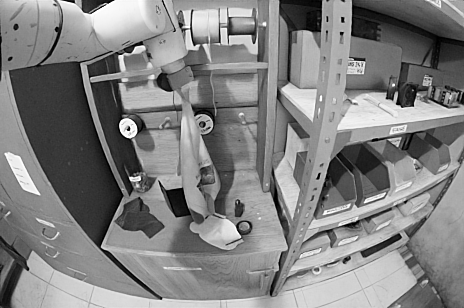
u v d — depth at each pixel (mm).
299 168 703
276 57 568
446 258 585
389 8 562
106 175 651
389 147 766
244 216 676
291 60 707
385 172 603
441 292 467
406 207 844
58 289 547
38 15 114
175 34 385
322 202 620
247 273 631
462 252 471
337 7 275
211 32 519
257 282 699
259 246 551
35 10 107
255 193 794
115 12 244
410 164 625
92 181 548
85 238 443
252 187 829
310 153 426
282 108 873
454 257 520
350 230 761
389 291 723
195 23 498
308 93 603
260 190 811
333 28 290
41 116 330
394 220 844
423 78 727
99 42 266
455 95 517
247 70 781
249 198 766
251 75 763
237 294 776
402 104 482
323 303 793
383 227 814
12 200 346
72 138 468
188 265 554
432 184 626
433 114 435
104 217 571
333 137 384
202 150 591
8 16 69
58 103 405
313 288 914
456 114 455
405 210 847
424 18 521
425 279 667
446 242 643
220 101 791
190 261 540
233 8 670
